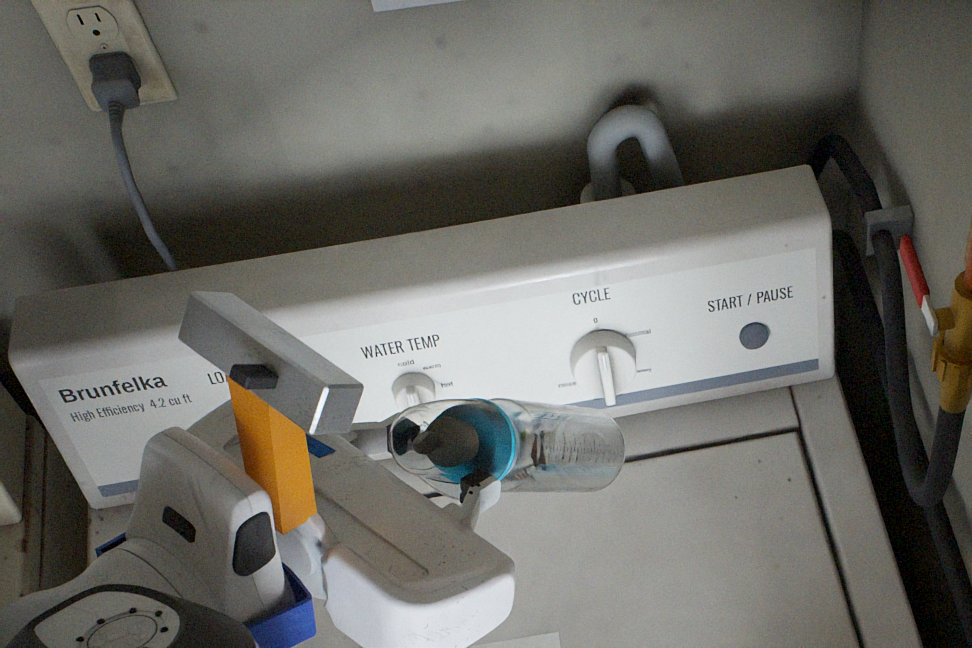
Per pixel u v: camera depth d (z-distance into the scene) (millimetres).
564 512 1205
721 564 1172
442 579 698
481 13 1126
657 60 1196
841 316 1518
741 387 1255
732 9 1167
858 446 1228
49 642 563
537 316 1164
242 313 630
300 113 1174
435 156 1237
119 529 1217
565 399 1230
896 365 1140
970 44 931
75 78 1107
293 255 1166
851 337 1486
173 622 565
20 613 614
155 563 642
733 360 1231
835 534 1184
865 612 1145
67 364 1123
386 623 686
